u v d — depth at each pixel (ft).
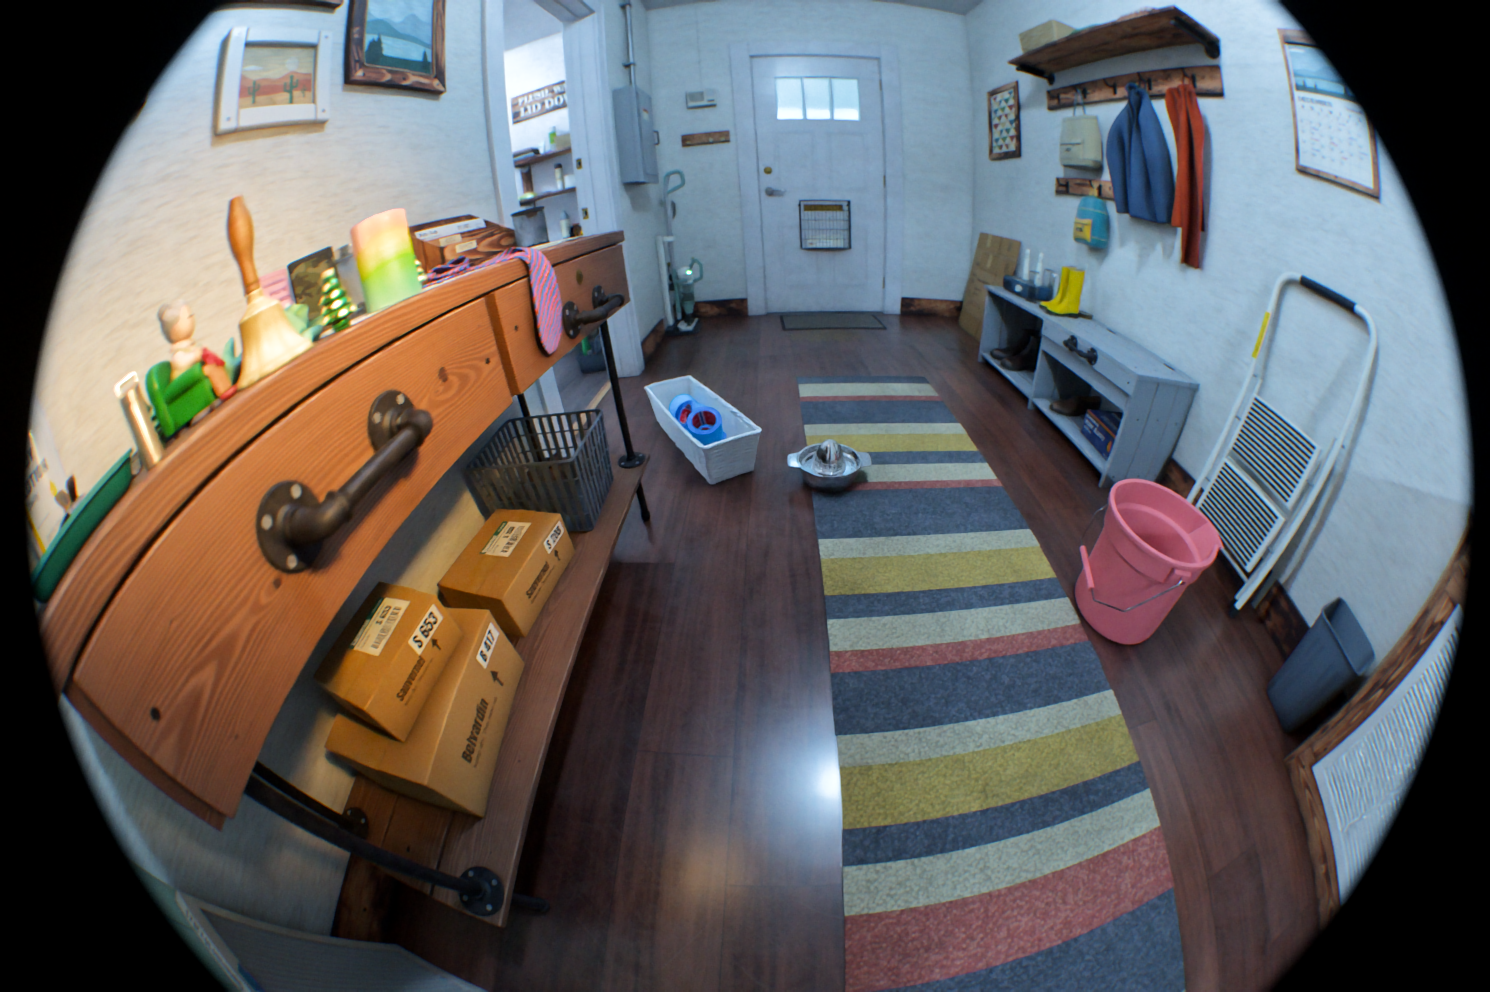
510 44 5.831
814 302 10.496
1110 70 2.732
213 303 0.823
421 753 1.316
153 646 0.223
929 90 6.933
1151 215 3.206
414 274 1.136
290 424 0.649
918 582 3.491
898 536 3.957
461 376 1.347
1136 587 2.388
